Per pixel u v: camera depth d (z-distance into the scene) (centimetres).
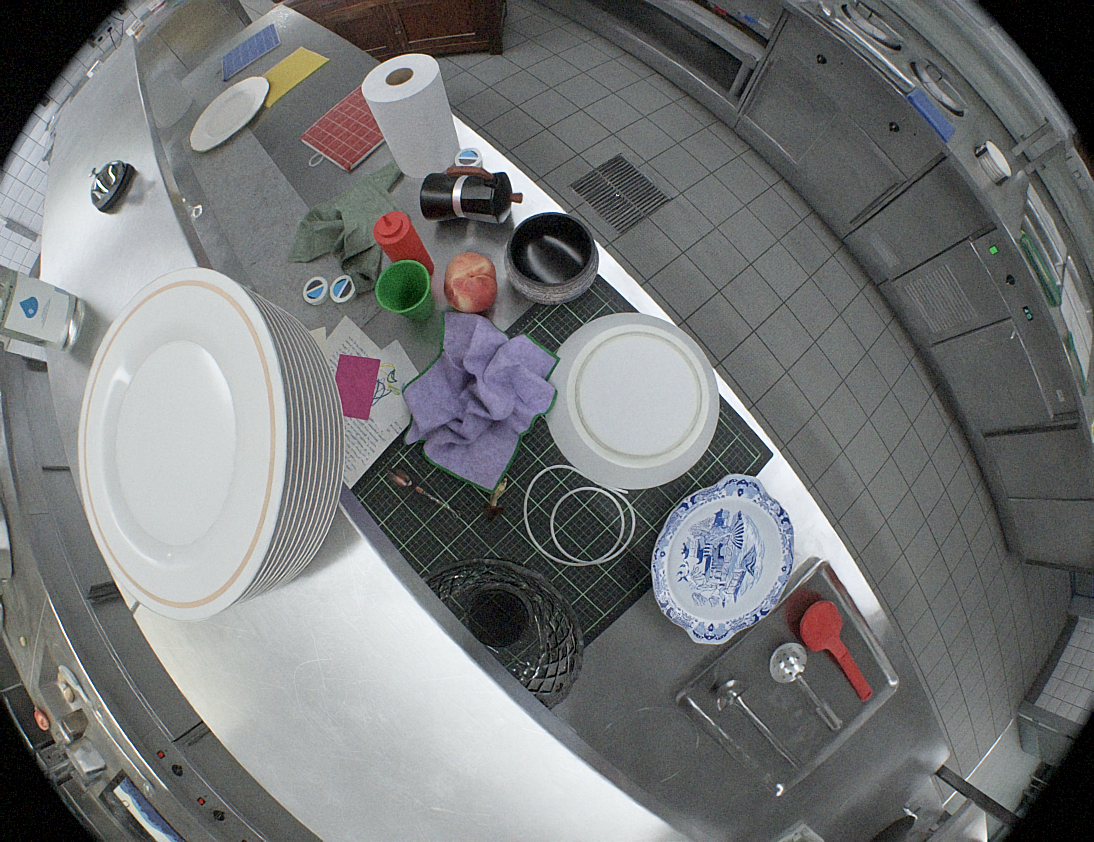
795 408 164.4
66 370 36.2
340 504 35.4
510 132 171.7
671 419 68.8
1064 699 104.1
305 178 76.9
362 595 34.8
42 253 37.8
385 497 72.8
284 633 34.6
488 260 69.1
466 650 34.8
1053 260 82.3
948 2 41.3
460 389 72.7
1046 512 114.6
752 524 70.7
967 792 50.9
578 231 68.2
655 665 71.3
